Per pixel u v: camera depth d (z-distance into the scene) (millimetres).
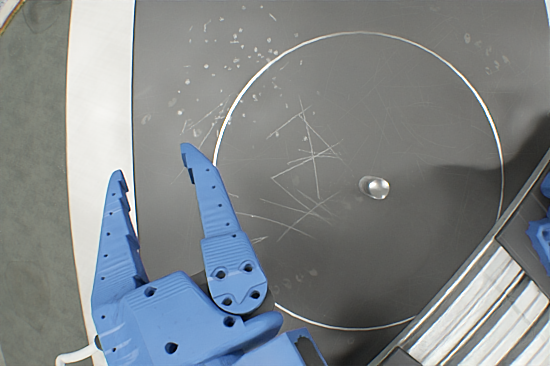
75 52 298
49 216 1203
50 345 1243
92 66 298
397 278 270
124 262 129
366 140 264
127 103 299
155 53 266
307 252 271
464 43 256
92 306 115
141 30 265
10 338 1253
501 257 235
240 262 120
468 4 253
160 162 271
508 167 260
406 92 260
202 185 153
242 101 266
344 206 268
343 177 266
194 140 269
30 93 1177
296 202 269
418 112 261
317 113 264
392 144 263
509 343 239
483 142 260
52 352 1245
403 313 271
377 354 274
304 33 261
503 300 255
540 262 228
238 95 265
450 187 263
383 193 226
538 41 252
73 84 300
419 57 258
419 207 265
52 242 1210
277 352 103
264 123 266
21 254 1221
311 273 272
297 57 262
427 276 269
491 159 261
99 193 306
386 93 261
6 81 1178
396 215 267
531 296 236
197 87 266
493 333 239
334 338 275
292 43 261
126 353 106
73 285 1217
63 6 1150
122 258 130
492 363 240
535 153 258
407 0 255
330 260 271
